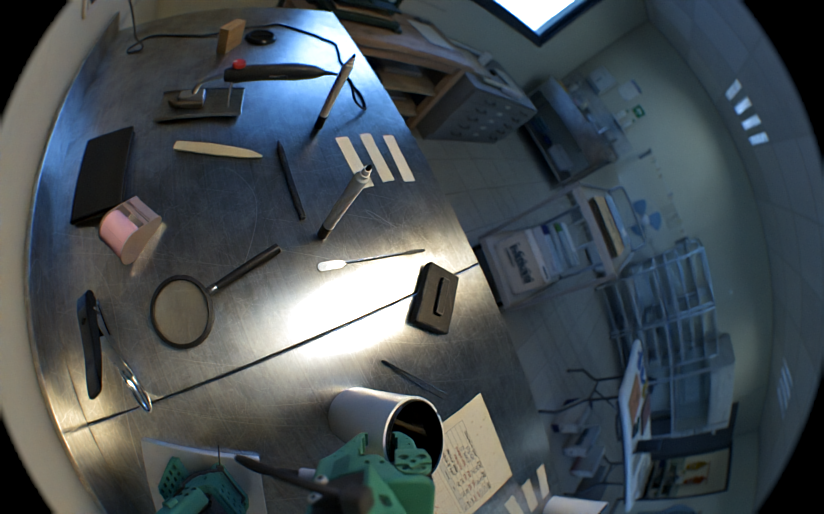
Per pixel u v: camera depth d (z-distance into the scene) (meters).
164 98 0.272
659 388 2.653
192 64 0.317
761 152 0.634
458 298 0.465
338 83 0.339
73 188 0.165
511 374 0.478
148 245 0.238
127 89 0.231
